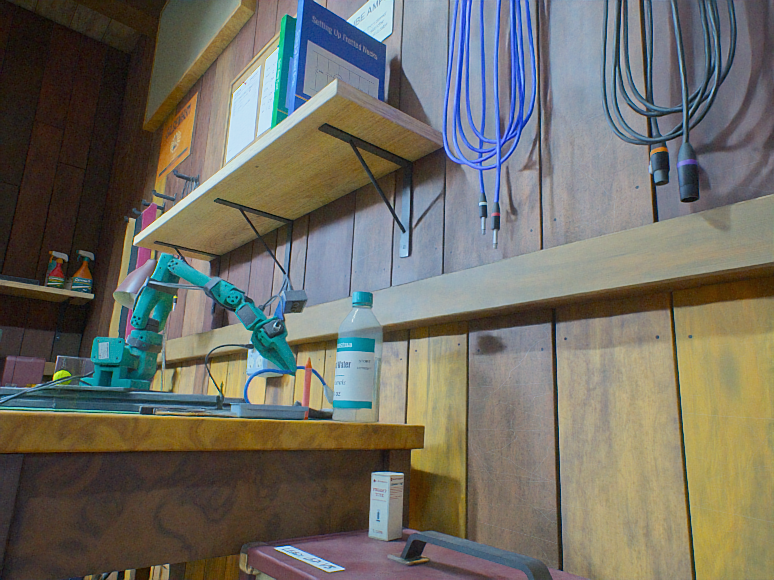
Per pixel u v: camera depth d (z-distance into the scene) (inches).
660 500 24.55
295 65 41.23
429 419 36.61
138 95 132.81
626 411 26.43
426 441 36.46
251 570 23.62
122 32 141.90
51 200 132.65
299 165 44.44
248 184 48.60
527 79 35.25
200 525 25.19
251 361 53.92
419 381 38.03
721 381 23.46
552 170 32.38
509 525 30.27
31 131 132.74
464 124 39.17
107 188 141.35
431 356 37.55
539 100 34.36
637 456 25.66
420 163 42.35
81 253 127.62
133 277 62.50
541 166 33.39
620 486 26.02
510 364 32.17
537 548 28.71
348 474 30.87
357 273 46.28
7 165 127.80
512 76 33.97
